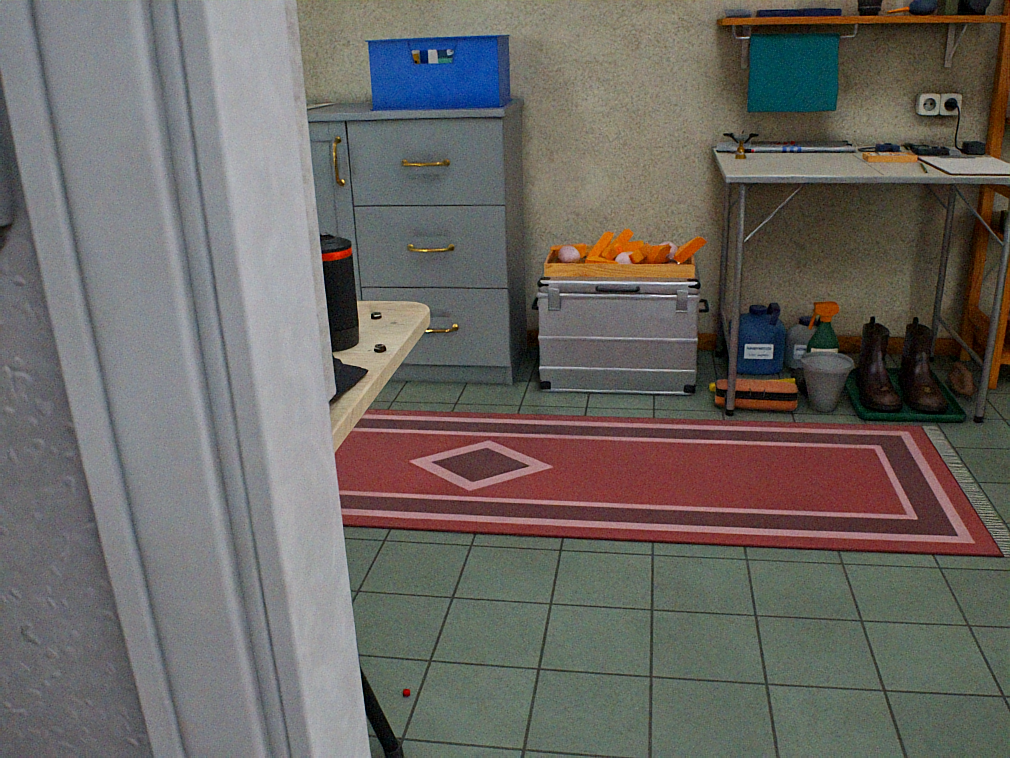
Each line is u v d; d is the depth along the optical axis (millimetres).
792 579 1846
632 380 2786
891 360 3002
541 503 2172
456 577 1898
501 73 2655
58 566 398
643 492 2205
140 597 375
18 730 443
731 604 1775
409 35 2929
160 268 323
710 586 1835
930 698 1499
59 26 296
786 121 2848
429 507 2171
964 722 1442
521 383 2919
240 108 324
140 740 430
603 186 3013
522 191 3026
